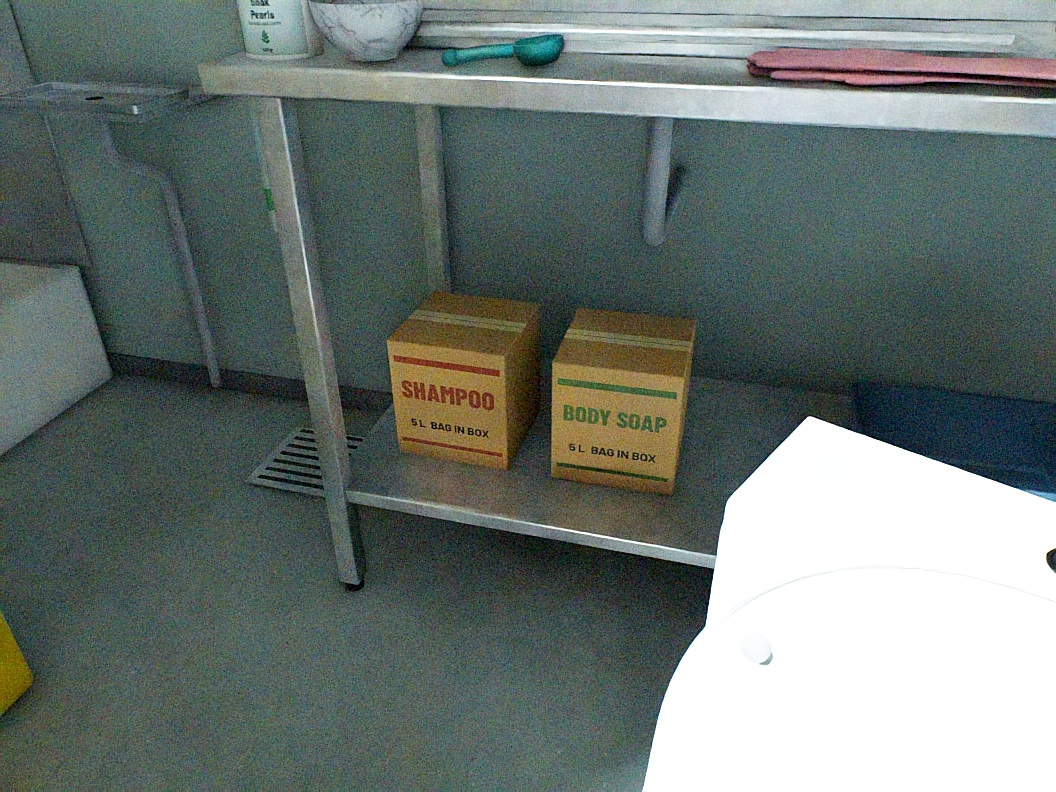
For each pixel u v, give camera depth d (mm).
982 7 1189
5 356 1769
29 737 1184
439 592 1424
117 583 1452
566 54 975
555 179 1520
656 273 1560
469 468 1359
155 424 1898
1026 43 921
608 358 1225
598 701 1226
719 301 1553
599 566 1475
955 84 791
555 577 1452
